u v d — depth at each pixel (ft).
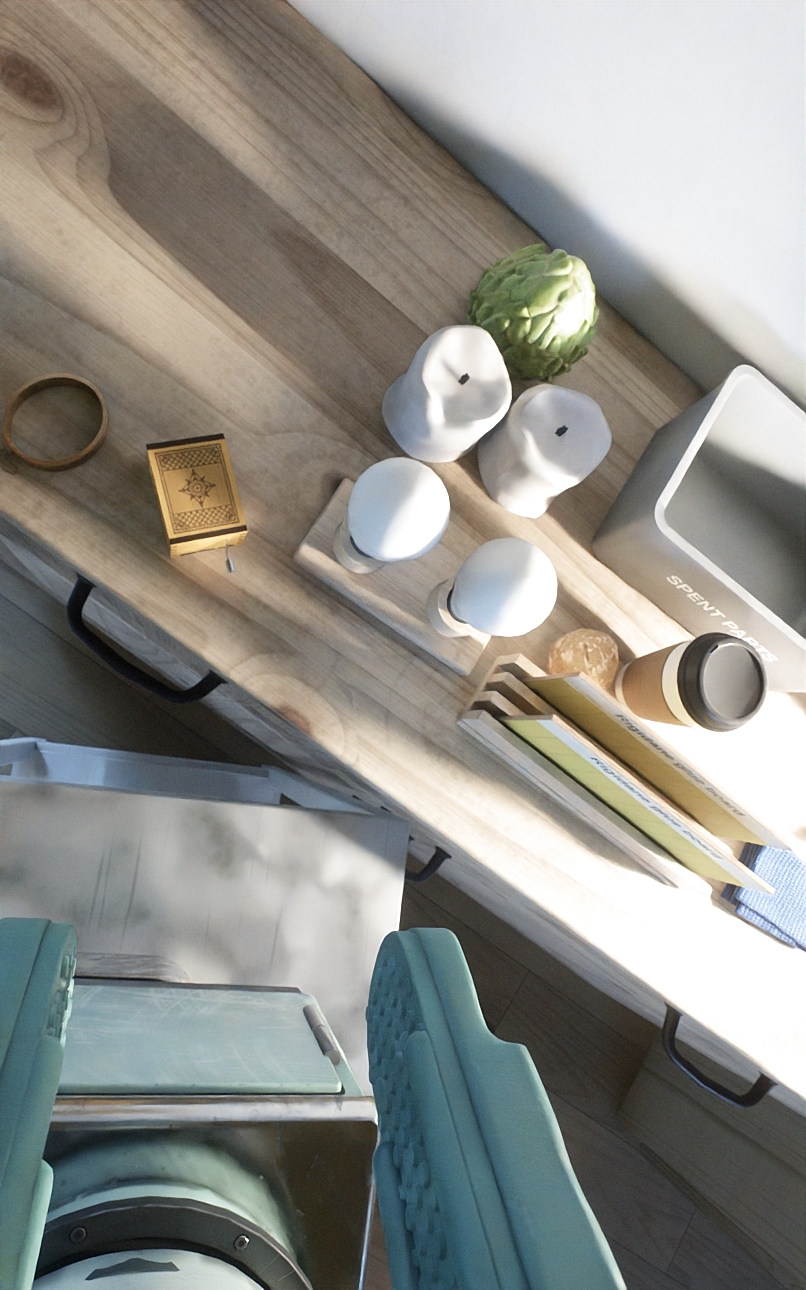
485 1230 0.273
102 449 1.631
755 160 1.552
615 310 2.060
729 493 2.092
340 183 1.858
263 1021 1.376
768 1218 3.760
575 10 1.517
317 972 1.859
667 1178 4.351
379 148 1.899
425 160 1.934
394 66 1.859
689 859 1.745
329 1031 1.405
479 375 1.668
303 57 1.864
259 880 1.841
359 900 1.907
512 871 1.808
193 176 1.752
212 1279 0.877
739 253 1.737
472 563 1.462
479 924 4.782
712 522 2.066
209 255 1.744
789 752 2.079
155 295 1.698
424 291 1.896
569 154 1.781
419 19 1.723
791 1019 1.994
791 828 2.056
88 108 1.697
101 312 1.660
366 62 1.896
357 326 1.833
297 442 1.760
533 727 1.596
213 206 1.758
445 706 1.801
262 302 1.769
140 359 1.674
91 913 1.726
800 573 2.137
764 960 1.988
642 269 1.924
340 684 1.732
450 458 1.837
